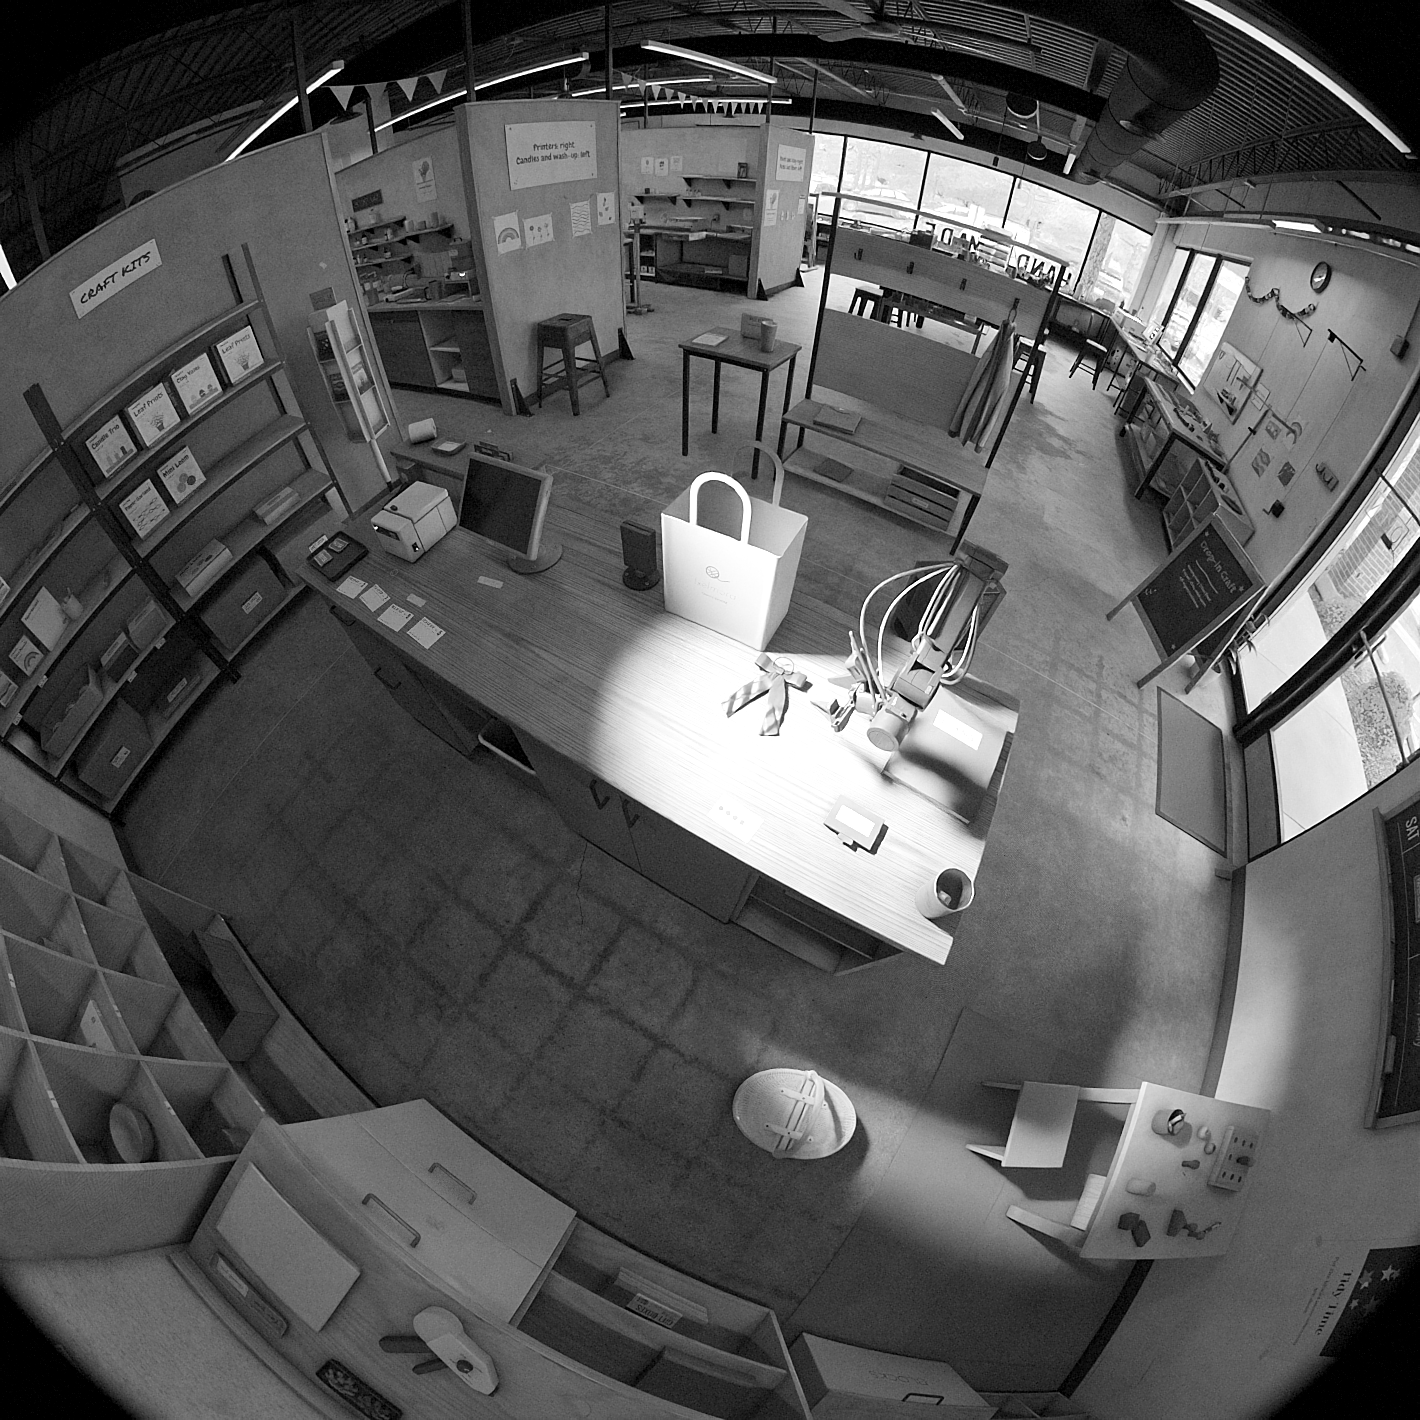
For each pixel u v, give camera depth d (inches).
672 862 52.63
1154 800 77.59
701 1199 47.35
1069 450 151.32
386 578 50.33
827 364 103.33
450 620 47.08
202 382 52.47
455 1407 11.53
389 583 49.90
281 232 52.28
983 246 246.15
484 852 71.12
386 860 69.20
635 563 48.27
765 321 95.06
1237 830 73.23
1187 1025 54.53
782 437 110.66
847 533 111.52
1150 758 82.56
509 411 138.72
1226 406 109.03
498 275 104.21
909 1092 54.69
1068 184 179.54
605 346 155.95
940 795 38.01
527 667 44.29
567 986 61.91
